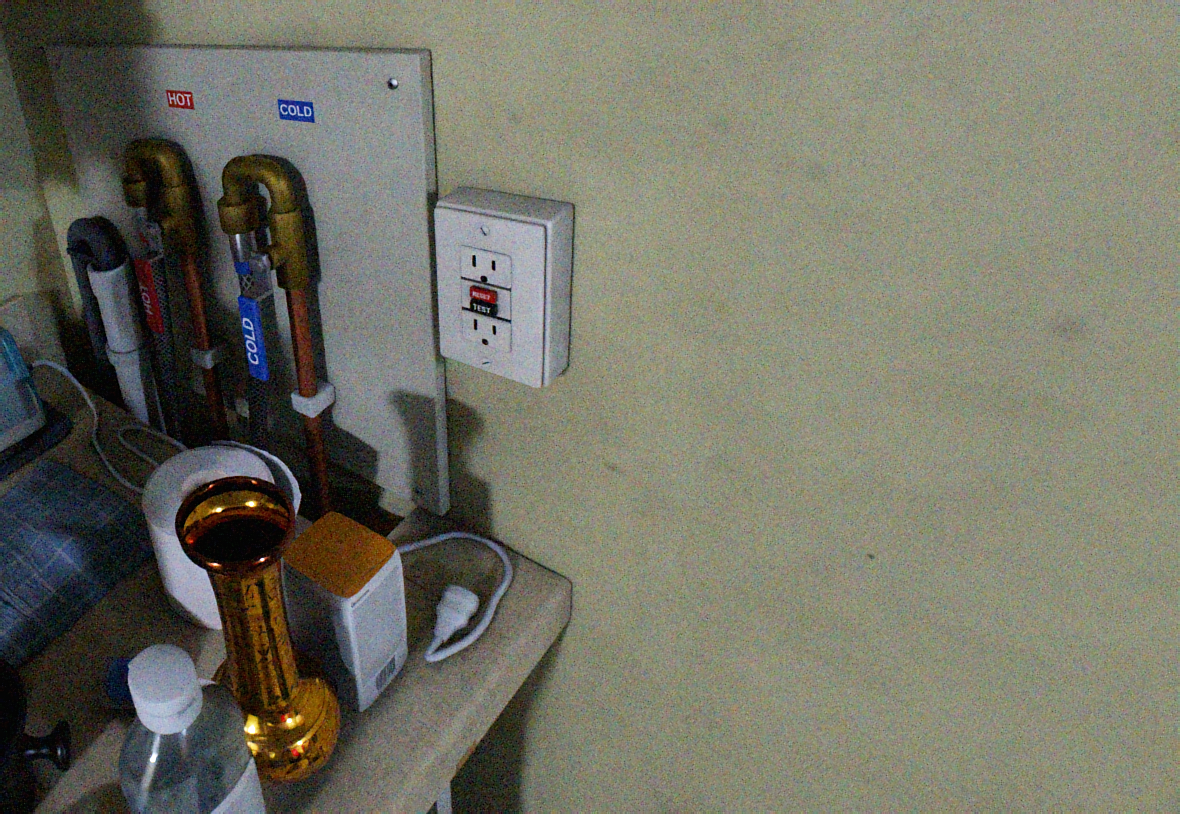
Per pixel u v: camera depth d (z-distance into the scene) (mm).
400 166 532
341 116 554
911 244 352
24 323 994
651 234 436
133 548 701
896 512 400
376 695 531
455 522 656
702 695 536
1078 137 302
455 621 558
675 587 517
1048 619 372
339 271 620
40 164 970
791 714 492
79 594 667
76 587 675
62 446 859
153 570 676
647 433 487
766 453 437
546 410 538
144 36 711
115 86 752
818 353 397
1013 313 336
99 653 612
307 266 628
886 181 349
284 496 444
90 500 770
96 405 914
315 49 554
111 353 883
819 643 459
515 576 595
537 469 566
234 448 652
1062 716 384
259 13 593
